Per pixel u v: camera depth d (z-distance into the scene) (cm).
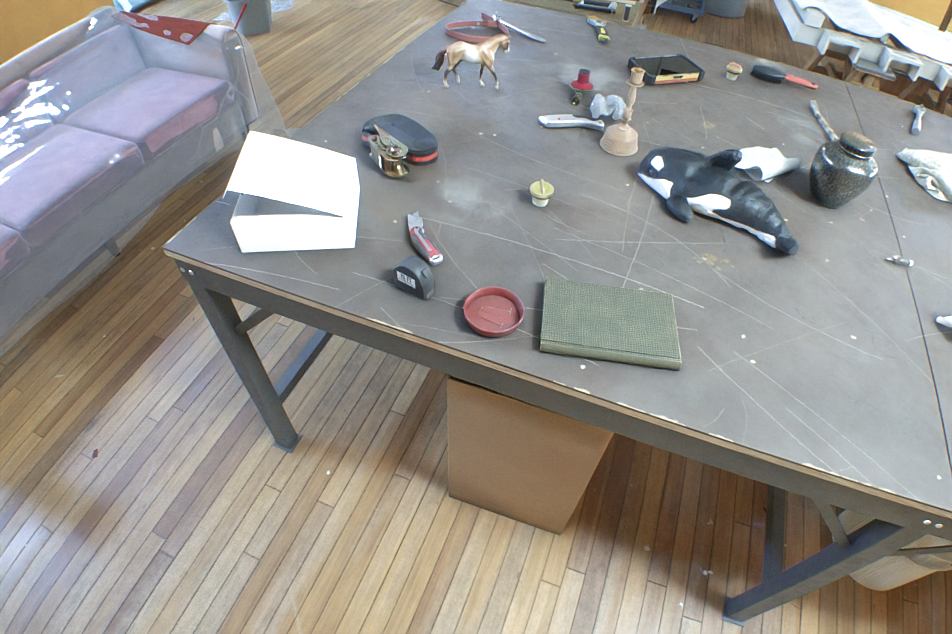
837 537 92.4
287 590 136.4
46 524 140.2
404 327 88.7
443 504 155.4
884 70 273.0
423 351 91.7
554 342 85.7
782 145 138.8
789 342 91.3
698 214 114.6
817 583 103.9
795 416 81.0
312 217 94.8
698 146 134.5
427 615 134.8
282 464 160.4
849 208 121.1
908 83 379.3
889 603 138.8
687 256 105.0
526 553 147.2
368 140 116.7
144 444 160.9
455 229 106.5
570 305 91.1
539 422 107.6
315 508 152.1
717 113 148.2
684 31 435.4
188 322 195.1
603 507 157.4
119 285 205.6
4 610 120.9
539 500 136.9
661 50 177.7
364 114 135.4
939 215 123.2
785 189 124.1
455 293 94.6
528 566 144.8
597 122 135.1
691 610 138.3
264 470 158.7
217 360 184.5
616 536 151.7
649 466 167.1
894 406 83.0
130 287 205.2
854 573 143.0
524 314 92.1
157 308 198.7
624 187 119.7
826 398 83.5
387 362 188.4
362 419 172.6
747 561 147.7
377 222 106.5
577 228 108.9
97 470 153.4
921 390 85.5
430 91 145.8
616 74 160.9
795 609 138.4
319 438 167.2
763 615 137.4
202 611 130.4
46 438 158.6
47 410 165.4
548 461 119.0
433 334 88.0
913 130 152.4
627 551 148.9
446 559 144.9
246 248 97.7
